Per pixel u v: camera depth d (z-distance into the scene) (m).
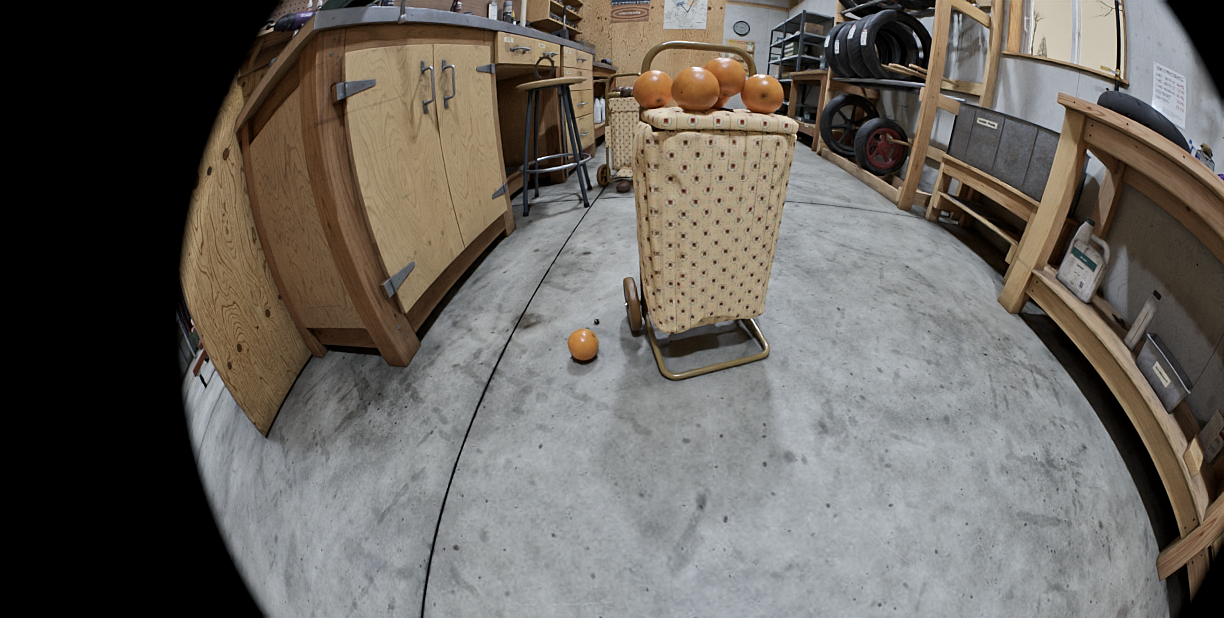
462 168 0.774
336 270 0.405
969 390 0.695
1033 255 0.866
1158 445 0.293
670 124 0.408
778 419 0.624
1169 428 0.268
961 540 0.407
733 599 0.363
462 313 0.791
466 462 0.466
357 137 0.325
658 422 0.600
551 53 1.144
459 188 0.780
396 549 0.288
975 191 1.620
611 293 0.910
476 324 0.761
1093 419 0.582
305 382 0.452
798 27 3.969
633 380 0.674
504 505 0.424
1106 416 0.582
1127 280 0.696
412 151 0.528
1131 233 0.638
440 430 0.502
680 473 0.522
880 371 0.739
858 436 0.596
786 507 0.483
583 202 1.500
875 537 0.435
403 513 0.345
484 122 0.835
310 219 0.310
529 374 0.654
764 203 0.544
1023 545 0.366
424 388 0.571
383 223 0.479
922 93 1.400
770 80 0.431
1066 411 0.620
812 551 0.423
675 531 0.442
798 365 0.742
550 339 0.746
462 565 0.321
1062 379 0.726
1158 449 0.289
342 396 0.477
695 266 0.571
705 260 0.573
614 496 0.476
